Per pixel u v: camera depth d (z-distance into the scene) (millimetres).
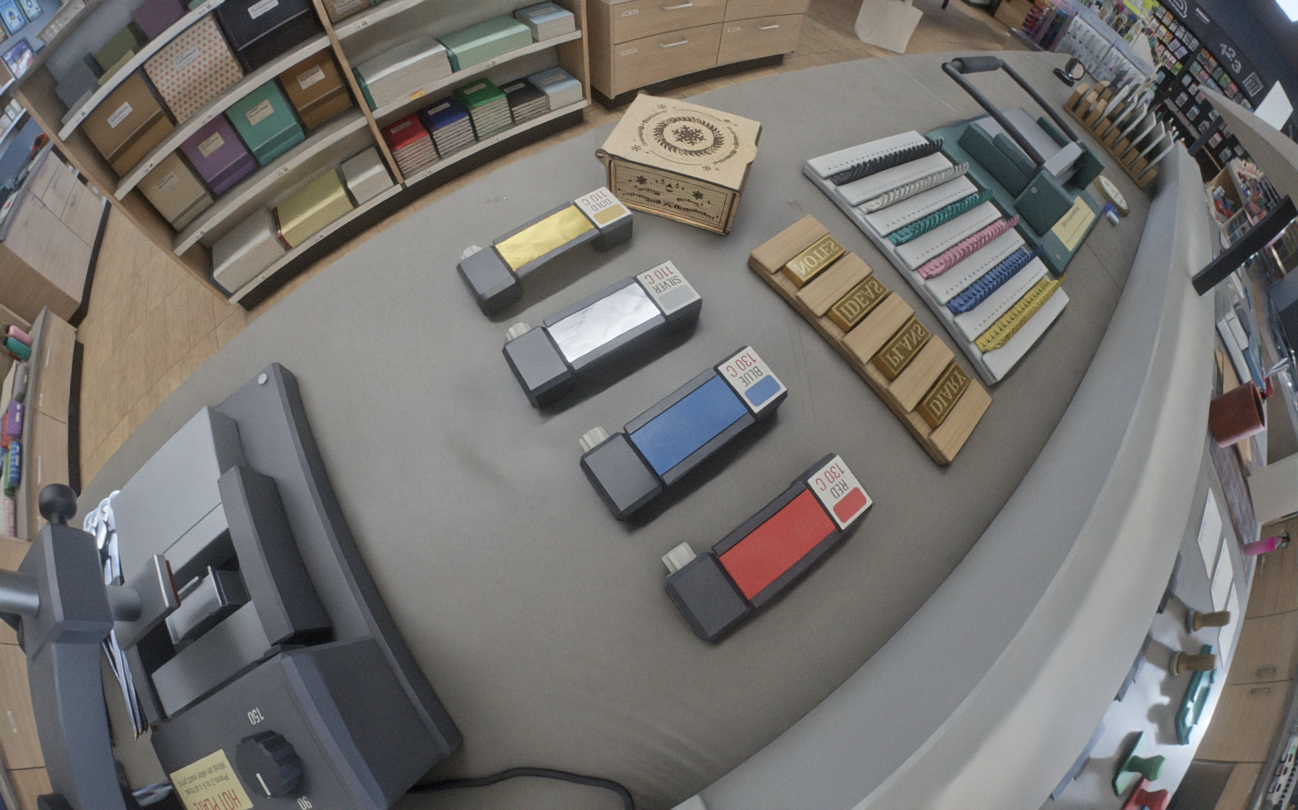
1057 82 639
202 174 930
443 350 334
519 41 1188
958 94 507
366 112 1089
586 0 1266
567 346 302
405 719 206
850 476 274
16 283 871
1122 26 931
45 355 1024
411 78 1095
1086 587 165
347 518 291
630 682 261
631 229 354
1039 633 160
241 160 1001
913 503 298
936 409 298
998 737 144
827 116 445
